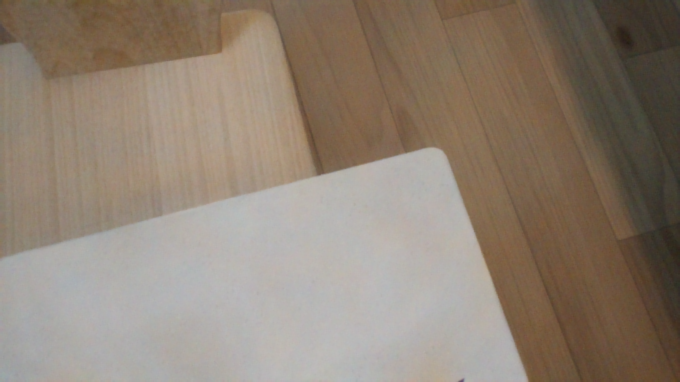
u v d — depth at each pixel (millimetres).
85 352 500
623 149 1404
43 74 886
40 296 512
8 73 894
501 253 1322
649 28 1499
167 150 870
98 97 889
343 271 528
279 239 534
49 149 863
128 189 851
